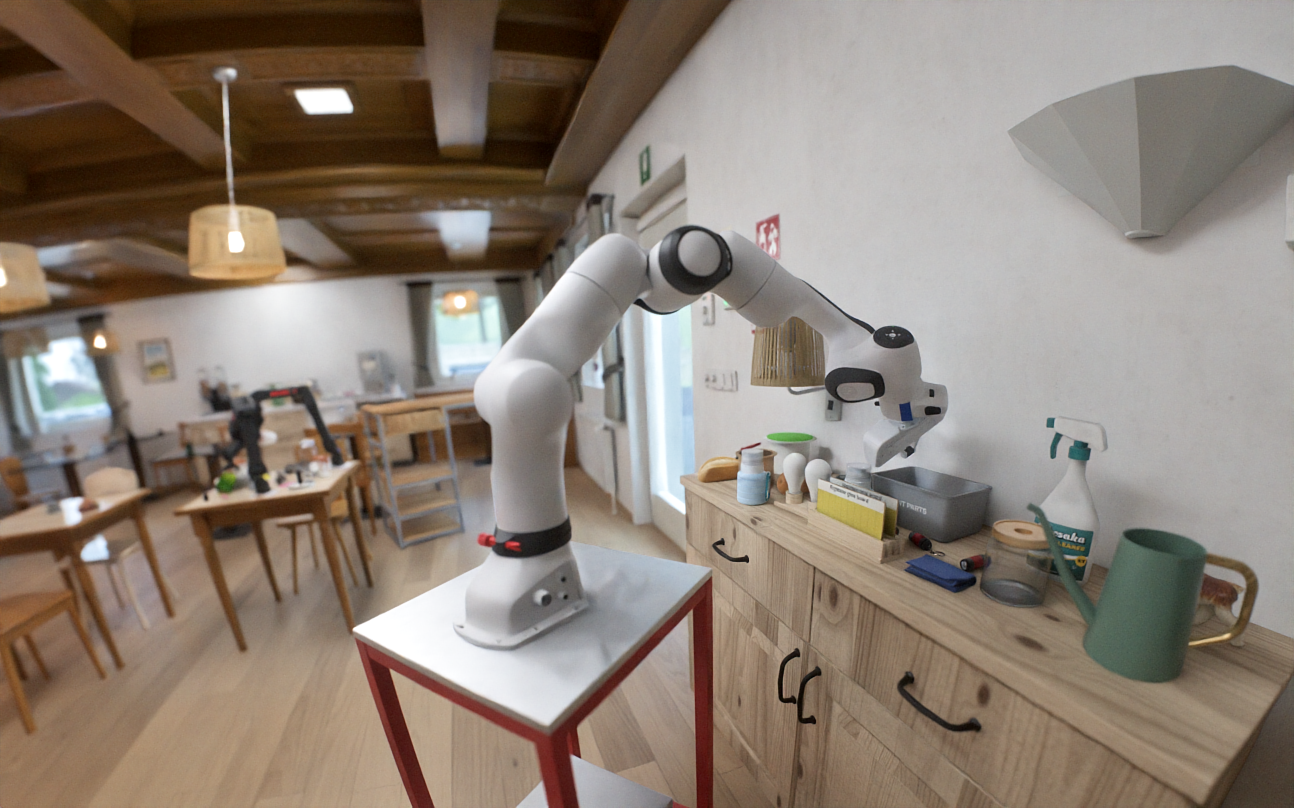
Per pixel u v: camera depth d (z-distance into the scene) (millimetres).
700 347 2245
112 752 1369
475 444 6337
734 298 821
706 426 2305
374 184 3137
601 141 2828
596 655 659
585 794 1041
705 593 901
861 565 862
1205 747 385
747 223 1728
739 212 1764
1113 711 458
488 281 6312
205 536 1897
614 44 1806
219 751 1459
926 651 702
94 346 4125
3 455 4385
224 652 2054
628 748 1580
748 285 797
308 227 3763
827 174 1305
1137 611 493
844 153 1227
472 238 4943
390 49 1807
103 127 2013
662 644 2173
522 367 626
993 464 988
